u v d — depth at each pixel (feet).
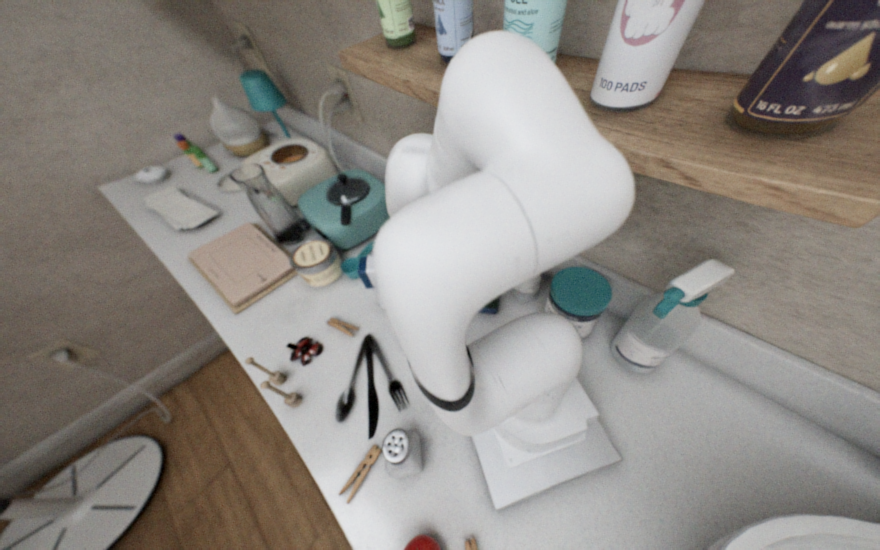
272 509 4.255
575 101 0.669
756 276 1.517
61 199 3.619
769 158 0.890
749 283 1.554
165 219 3.259
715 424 1.771
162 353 5.041
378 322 2.303
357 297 2.462
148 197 3.421
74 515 4.394
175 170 3.780
